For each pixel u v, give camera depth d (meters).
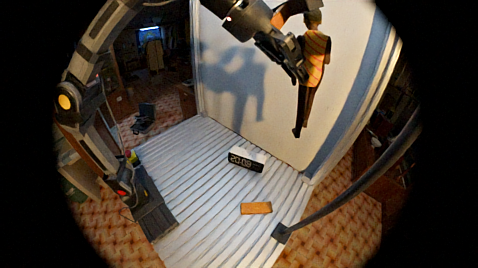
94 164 0.729
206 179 0.515
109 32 0.100
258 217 0.402
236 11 0.130
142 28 5.480
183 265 0.253
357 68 0.249
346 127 0.333
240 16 0.135
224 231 0.359
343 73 0.284
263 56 0.434
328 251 0.775
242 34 0.159
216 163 0.584
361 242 0.747
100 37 0.094
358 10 0.169
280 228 0.358
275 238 0.332
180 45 6.710
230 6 0.130
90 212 0.797
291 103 0.452
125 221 0.882
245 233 0.356
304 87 0.225
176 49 6.927
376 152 1.237
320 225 1.005
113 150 1.216
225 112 0.742
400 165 0.999
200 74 0.720
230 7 0.131
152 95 3.218
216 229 0.370
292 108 0.458
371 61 0.213
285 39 0.134
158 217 0.332
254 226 0.385
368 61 0.219
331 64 0.299
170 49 7.574
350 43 0.231
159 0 2.534
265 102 0.529
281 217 0.399
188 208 0.410
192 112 1.348
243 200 0.464
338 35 0.244
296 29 0.313
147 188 0.397
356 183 0.126
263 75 0.474
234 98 0.645
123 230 0.805
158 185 0.470
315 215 0.200
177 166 0.551
